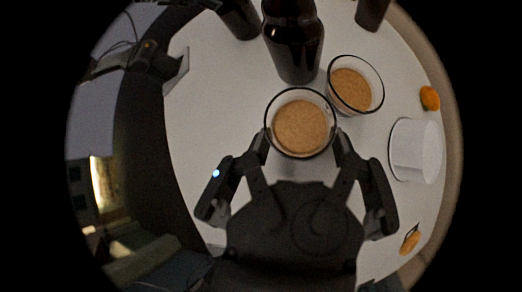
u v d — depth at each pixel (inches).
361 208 6.25
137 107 75.26
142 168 71.67
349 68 4.13
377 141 5.76
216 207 2.98
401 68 3.92
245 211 2.65
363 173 2.87
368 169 2.71
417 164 2.75
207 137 9.28
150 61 6.23
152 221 78.18
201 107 9.35
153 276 23.14
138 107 73.93
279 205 2.61
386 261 4.71
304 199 2.58
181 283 26.07
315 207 2.37
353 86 4.27
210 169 9.38
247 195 8.56
